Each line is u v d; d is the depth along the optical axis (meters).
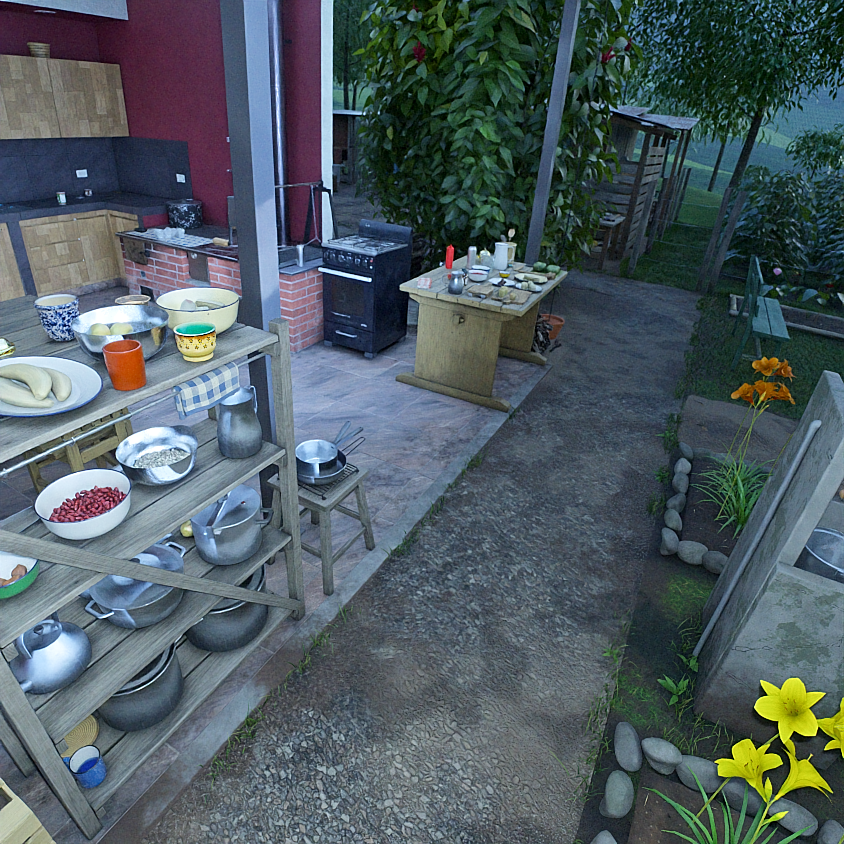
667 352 5.137
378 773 1.636
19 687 1.079
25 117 4.621
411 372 4.284
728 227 6.861
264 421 2.177
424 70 4.836
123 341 1.168
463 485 3.007
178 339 1.274
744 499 2.686
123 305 1.342
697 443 3.615
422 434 3.459
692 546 2.527
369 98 6.128
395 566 2.427
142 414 3.422
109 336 1.167
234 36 1.515
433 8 4.917
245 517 1.684
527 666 2.015
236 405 1.549
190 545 1.801
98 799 1.401
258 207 1.755
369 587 2.307
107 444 2.389
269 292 1.927
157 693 1.552
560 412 3.867
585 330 5.515
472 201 4.823
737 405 4.206
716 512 2.827
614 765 1.703
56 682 1.293
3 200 4.950
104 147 5.655
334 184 13.767
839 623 1.475
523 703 1.880
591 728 1.806
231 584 1.668
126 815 1.464
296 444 3.249
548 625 2.193
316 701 1.832
